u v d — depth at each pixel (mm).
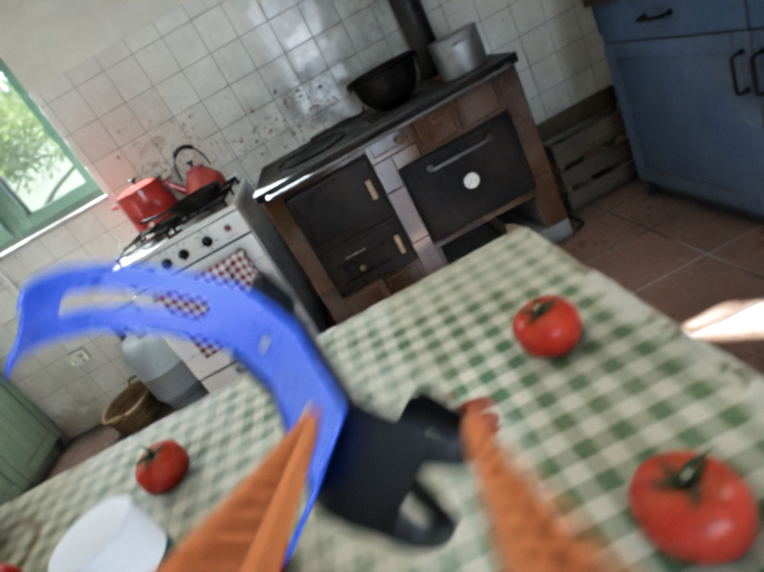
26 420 2716
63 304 2679
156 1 2236
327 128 2472
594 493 397
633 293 1737
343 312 2206
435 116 1948
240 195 2212
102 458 848
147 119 2408
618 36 1833
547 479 426
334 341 805
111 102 2358
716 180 1745
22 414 2712
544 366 539
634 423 432
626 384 469
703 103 1620
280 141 2539
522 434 478
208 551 97
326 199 1990
